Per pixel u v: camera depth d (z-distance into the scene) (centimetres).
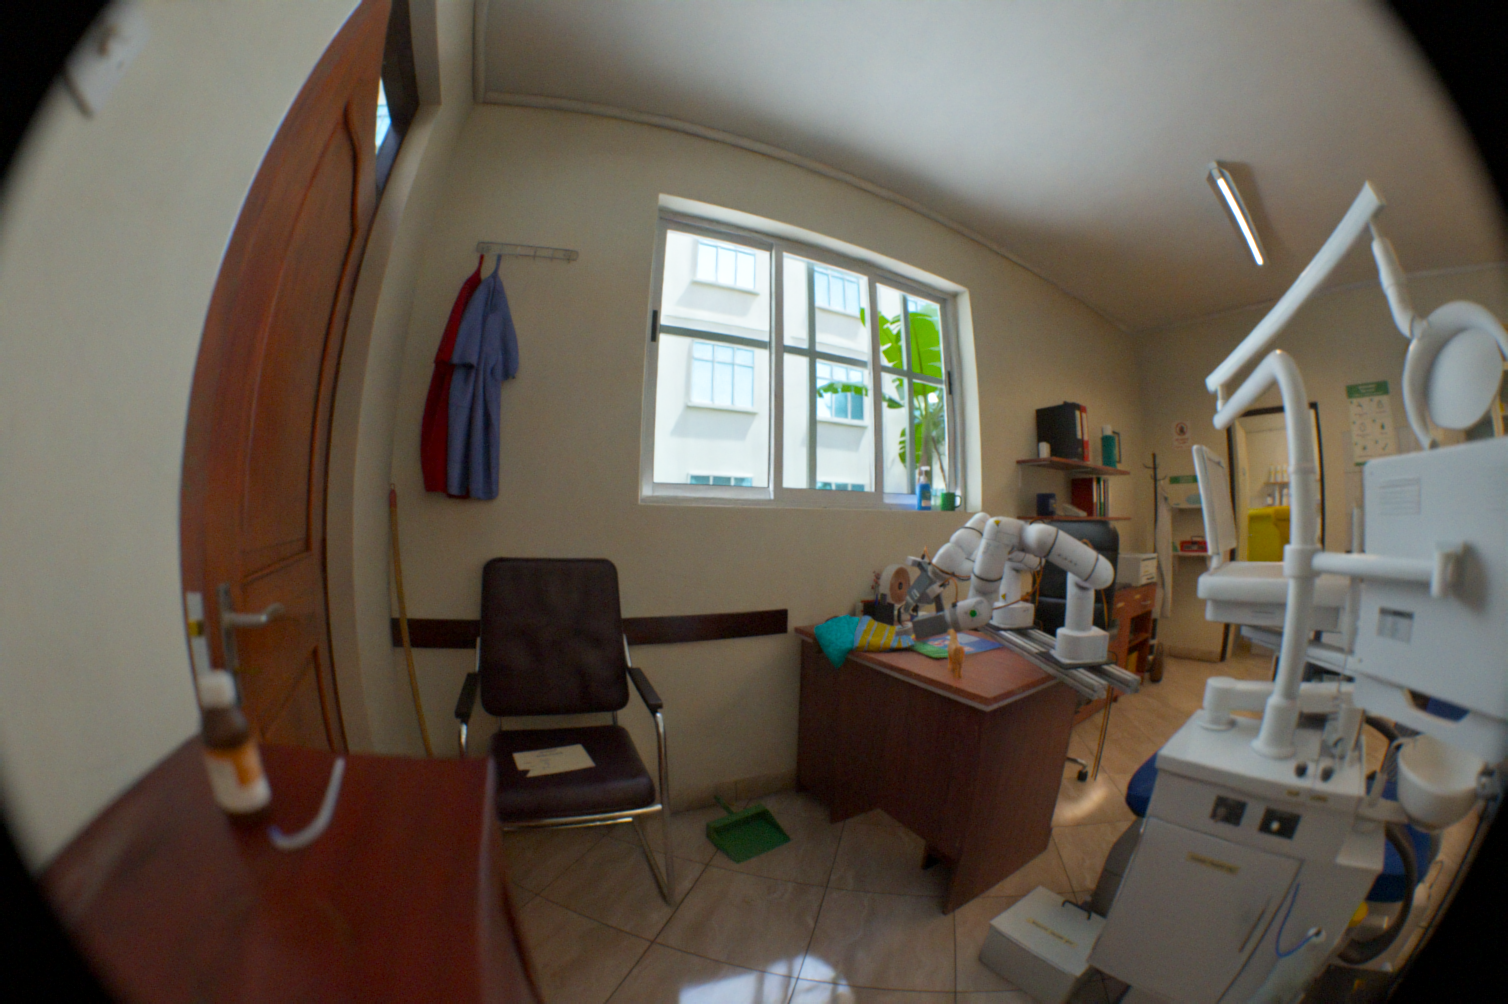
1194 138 120.4
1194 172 141.4
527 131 151.9
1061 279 287.8
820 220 206.9
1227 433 276.0
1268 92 69.5
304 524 79.9
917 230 233.5
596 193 164.6
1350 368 160.9
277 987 7.1
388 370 122.9
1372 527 28.8
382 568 126.4
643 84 151.5
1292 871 24.9
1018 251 263.4
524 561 147.5
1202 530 295.8
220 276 31.3
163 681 21.5
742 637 183.2
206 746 16.6
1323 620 48.4
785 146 193.8
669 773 170.7
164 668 22.1
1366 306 135.4
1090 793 154.2
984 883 110.8
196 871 10.2
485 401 143.7
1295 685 39.5
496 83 136.7
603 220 165.9
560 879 120.7
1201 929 34.7
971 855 107.0
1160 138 131.0
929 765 121.9
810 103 163.9
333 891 16.0
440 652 139.8
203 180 20.2
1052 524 214.9
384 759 33.6
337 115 44.9
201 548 31.8
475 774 35.1
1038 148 167.3
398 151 102.5
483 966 15.2
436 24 74.5
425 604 138.7
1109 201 190.0
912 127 171.9
